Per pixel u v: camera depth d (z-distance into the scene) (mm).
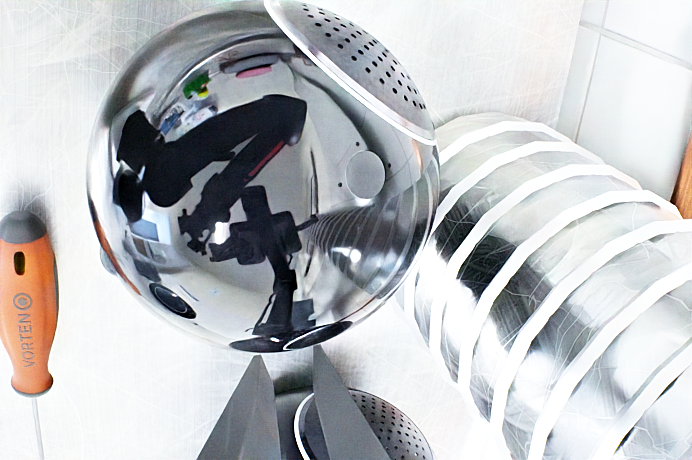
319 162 168
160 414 303
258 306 178
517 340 198
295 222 168
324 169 168
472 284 226
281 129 166
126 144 173
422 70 274
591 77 371
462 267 233
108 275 264
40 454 271
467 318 225
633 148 342
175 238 169
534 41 286
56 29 216
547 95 301
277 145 165
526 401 195
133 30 226
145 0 223
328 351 321
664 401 156
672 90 313
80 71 226
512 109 298
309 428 271
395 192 181
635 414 159
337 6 249
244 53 171
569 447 176
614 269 191
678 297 174
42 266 229
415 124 190
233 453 119
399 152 182
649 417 156
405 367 344
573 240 206
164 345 288
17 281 223
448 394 365
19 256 233
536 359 194
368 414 284
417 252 202
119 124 176
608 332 175
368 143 175
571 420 176
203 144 165
